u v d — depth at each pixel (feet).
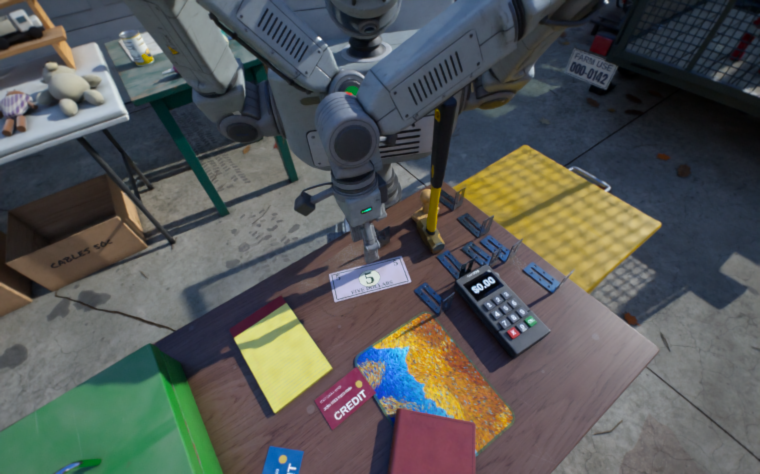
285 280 2.168
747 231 5.222
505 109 7.674
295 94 2.046
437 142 1.633
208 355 1.886
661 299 4.608
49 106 3.923
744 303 4.504
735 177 5.949
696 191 5.798
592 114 7.369
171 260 5.508
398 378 1.747
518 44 1.675
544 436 1.555
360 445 1.575
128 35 4.371
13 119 3.670
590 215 3.324
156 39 1.686
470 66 1.240
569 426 1.574
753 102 4.972
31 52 7.214
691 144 6.564
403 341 1.868
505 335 1.773
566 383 1.691
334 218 5.881
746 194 5.690
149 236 5.864
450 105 1.460
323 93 1.715
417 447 1.492
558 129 7.104
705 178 5.976
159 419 1.424
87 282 5.326
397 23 2.353
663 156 6.384
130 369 1.565
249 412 1.691
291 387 1.727
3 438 1.409
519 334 1.760
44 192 6.756
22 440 1.401
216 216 6.074
